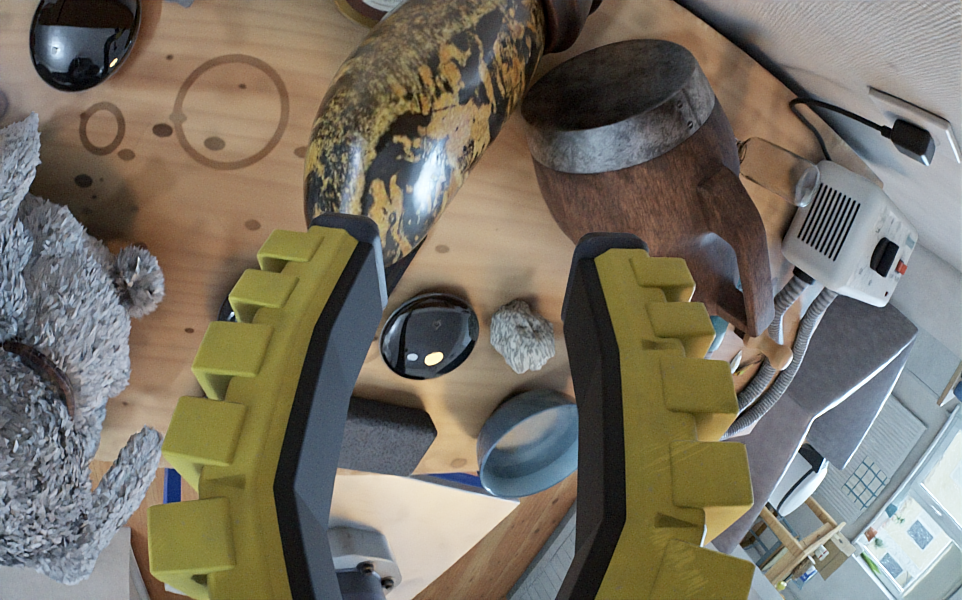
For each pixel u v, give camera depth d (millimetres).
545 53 265
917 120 278
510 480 491
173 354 321
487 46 199
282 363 67
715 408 64
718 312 332
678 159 245
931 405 2897
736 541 1281
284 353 68
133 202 259
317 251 83
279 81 264
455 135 209
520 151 351
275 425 61
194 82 242
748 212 251
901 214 454
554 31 242
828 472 3613
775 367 522
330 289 79
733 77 386
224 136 267
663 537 52
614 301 79
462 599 2319
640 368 70
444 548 685
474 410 468
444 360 394
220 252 302
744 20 344
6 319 151
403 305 367
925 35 166
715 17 379
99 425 240
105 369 214
